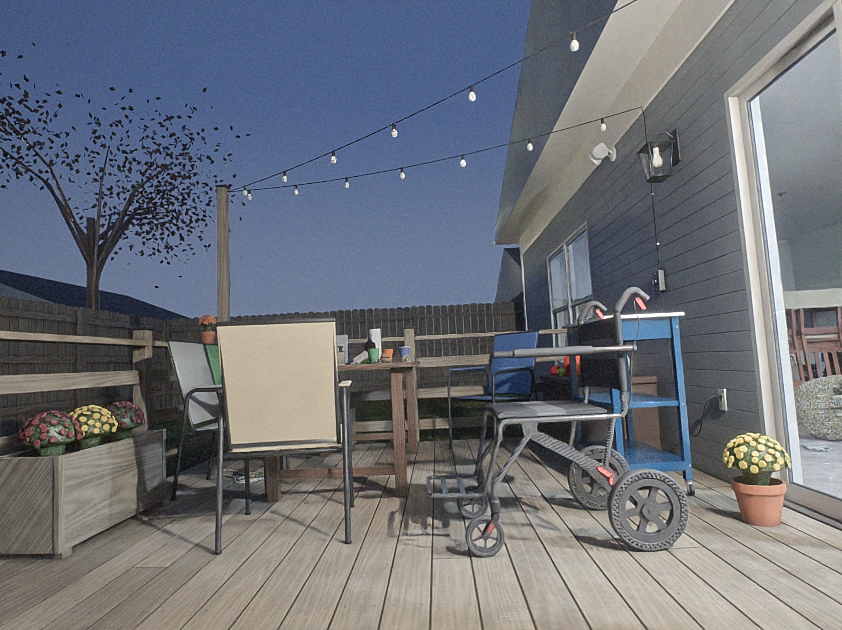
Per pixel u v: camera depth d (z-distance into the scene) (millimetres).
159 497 2831
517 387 4257
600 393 3327
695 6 2800
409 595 1631
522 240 8619
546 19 4627
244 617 1531
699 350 3019
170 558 2043
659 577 1661
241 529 2381
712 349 2873
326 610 1555
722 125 2652
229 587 1748
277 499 2837
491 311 10024
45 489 2080
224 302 4815
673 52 3085
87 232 11751
